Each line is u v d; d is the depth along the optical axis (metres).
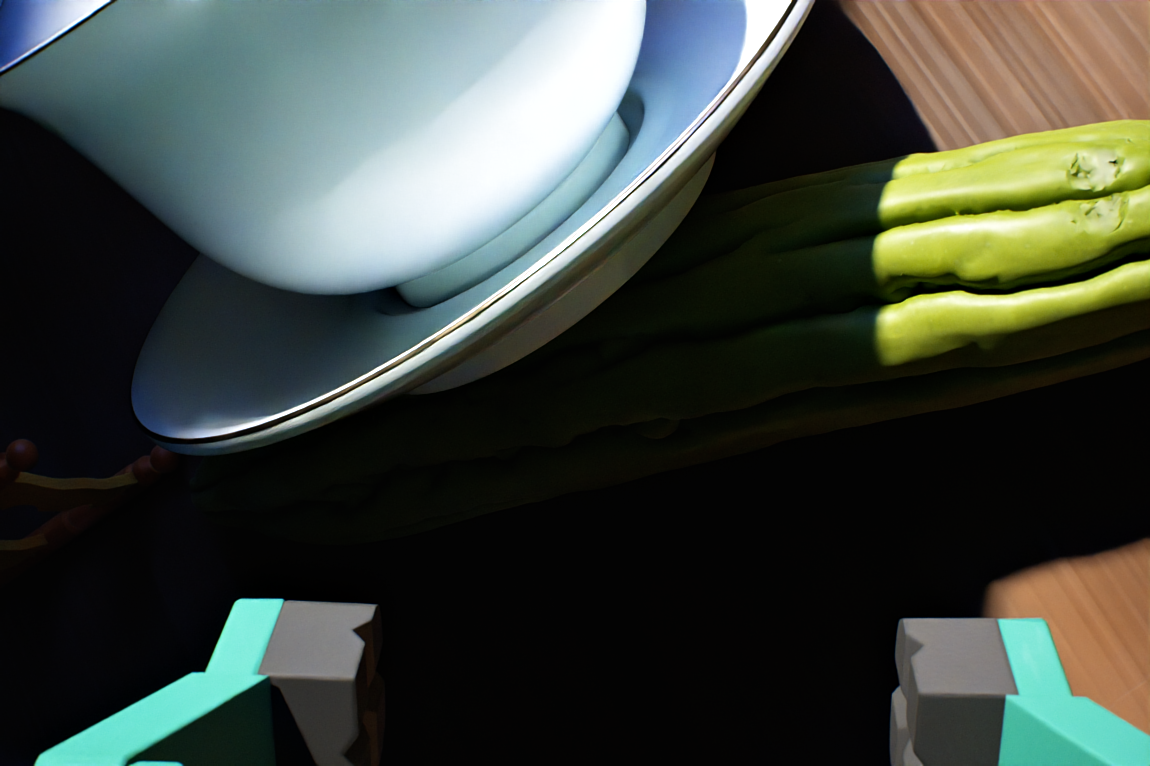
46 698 0.374
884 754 0.276
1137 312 0.233
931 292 0.244
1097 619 0.260
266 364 0.277
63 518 0.366
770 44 0.227
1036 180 0.236
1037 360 0.244
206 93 0.225
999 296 0.238
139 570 0.362
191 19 0.217
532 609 0.312
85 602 0.370
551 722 0.308
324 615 0.195
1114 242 0.231
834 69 0.287
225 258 0.251
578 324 0.264
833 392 0.254
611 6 0.242
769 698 0.287
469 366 0.255
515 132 0.236
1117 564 0.259
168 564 0.358
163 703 0.179
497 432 0.273
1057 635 0.263
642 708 0.299
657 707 0.298
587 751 0.304
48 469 0.377
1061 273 0.234
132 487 0.357
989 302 0.238
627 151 0.267
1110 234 0.231
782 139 0.291
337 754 0.188
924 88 0.279
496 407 0.273
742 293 0.252
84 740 0.172
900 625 0.197
